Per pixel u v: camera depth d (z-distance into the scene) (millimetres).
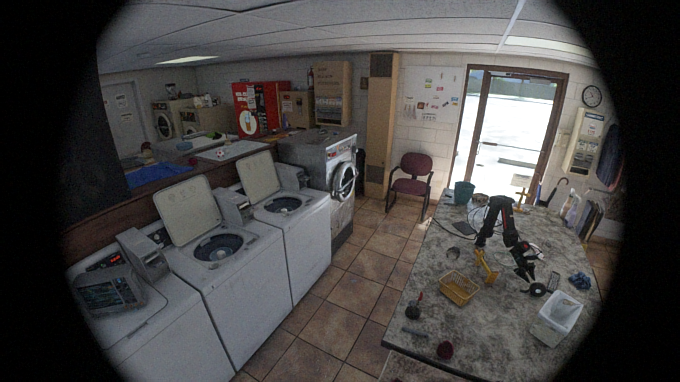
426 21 1363
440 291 1308
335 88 3732
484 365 929
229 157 2108
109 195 1297
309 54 4030
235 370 1686
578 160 2615
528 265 1288
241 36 1863
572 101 2604
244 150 2290
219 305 1426
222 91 5353
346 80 3710
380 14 1240
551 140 2923
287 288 2060
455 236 1754
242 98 4208
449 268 1465
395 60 3304
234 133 4797
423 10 1117
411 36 1974
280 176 2438
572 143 2658
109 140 1242
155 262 1286
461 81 3147
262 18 1264
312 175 2437
